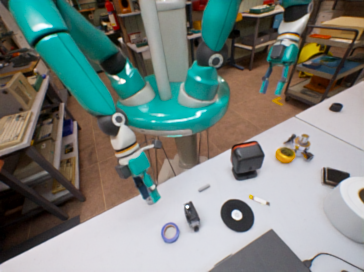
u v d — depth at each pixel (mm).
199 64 561
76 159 1664
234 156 588
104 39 524
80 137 2180
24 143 962
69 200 1496
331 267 428
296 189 590
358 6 3324
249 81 2780
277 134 801
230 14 440
